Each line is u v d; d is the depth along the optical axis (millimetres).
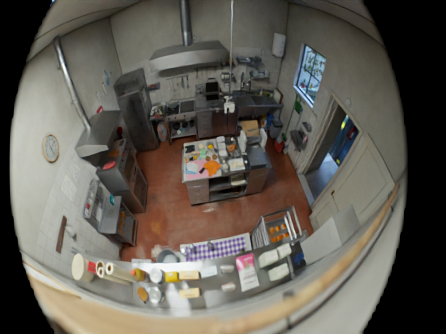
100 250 1881
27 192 557
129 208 2896
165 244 2738
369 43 682
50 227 875
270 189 3334
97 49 1893
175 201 3284
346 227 841
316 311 157
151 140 3941
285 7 2380
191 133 4200
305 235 1804
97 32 1762
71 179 1424
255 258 968
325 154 3114
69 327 54
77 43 1269
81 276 675
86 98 1779
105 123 1870
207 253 1860
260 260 914
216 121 3954
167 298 828
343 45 1260
